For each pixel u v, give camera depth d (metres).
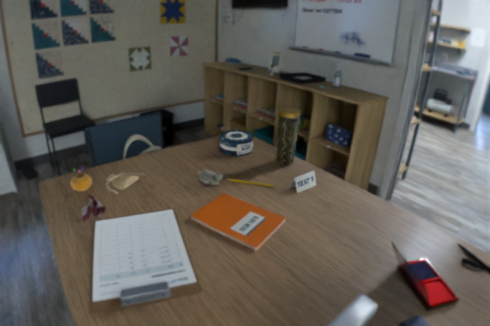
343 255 0.685
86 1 2.392
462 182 2.623
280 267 0.651
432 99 4.667
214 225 0.763
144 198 0.883
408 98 1.924
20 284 1.390
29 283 1.408
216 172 1.048
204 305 0.552
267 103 2.900
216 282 0.607
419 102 4.878
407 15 1.757
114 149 1.393
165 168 1.063
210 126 3.518
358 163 2.118
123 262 0.635
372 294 0.574
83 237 0.706
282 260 0.672
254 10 2.897
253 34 3.010
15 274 1.448
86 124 2.384
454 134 3.994
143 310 0.530
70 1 2.302
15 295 1.319
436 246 0.702
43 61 2.365
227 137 1.177
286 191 0.947
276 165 1.111
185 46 3.205
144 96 3.144
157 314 0.524
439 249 0.691
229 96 3.056
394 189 2.482
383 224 0.795
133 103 3.096
